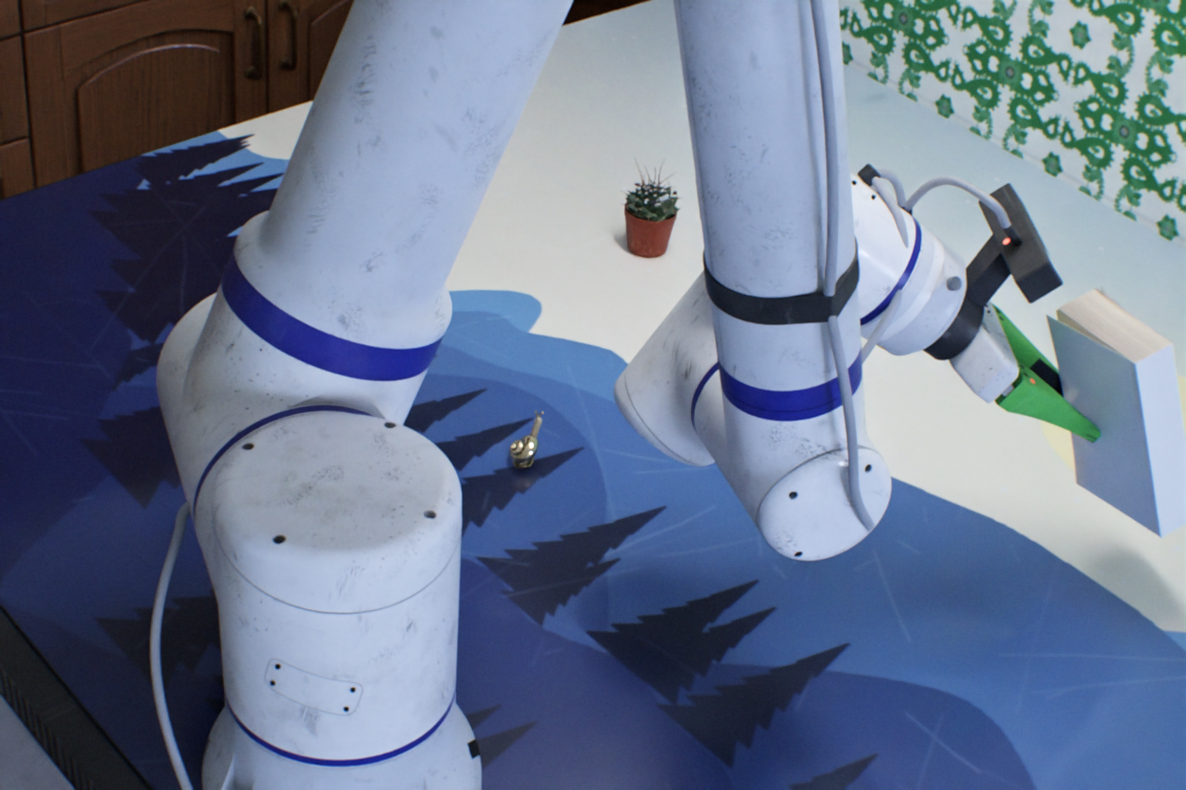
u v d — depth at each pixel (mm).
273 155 2108
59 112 2838
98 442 1671
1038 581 1605
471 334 1848
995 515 1675
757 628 1536
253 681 1217
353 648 1179
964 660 1519
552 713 1443
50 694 1420
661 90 2300
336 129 1225
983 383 1465
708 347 1419
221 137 2135
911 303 1430
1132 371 1442
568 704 1452
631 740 1425
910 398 1812
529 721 1434
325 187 1238
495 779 1383
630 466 1697
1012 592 1591
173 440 1352
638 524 1633
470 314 1876
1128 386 1458
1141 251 2072
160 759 1373
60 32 2769
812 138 1151
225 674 1257
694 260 1987
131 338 1804
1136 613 1578
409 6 1178
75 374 1751
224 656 1246
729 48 1109
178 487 1629
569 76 2313
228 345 1291
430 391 1768
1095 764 1431
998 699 1485
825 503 1322
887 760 1424
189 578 1536
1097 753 1441
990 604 1577
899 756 1428
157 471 1644
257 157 2102
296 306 1254
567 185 2095
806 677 1493
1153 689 1503
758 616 1548
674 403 1446
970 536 1649
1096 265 2040
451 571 1209
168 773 1362
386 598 1165
